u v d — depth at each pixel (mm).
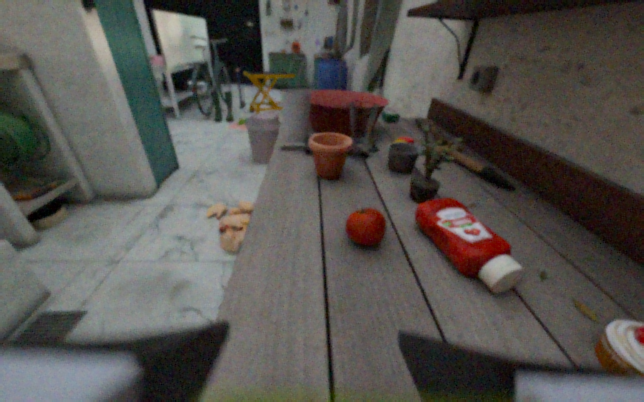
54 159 1752
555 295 351
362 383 248
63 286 1323
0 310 1061
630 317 327
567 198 524
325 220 468
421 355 89
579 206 501
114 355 50
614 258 421
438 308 324
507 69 721
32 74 1524
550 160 562
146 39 6089
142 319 1195
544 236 462
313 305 318
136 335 67
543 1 484
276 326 293
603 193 460
